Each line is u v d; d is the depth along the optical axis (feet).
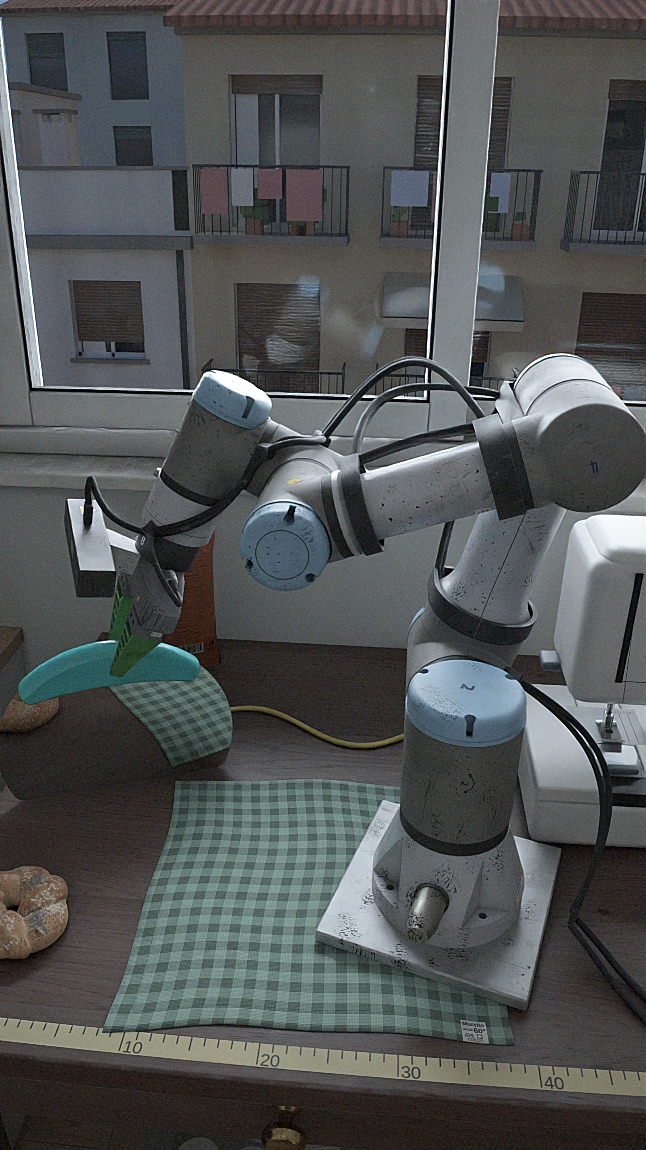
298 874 2.471
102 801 2.744
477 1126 2.068
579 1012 2.067
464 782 2.027
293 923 2.309
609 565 2.265
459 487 1.870
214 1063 1.940
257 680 3.397
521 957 2.165
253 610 3.630
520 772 2.772
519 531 2.196
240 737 3.061
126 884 2.428
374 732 3.097
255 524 1.889
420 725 2.031
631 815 2.480
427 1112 1.900
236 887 2.423
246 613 3.639
